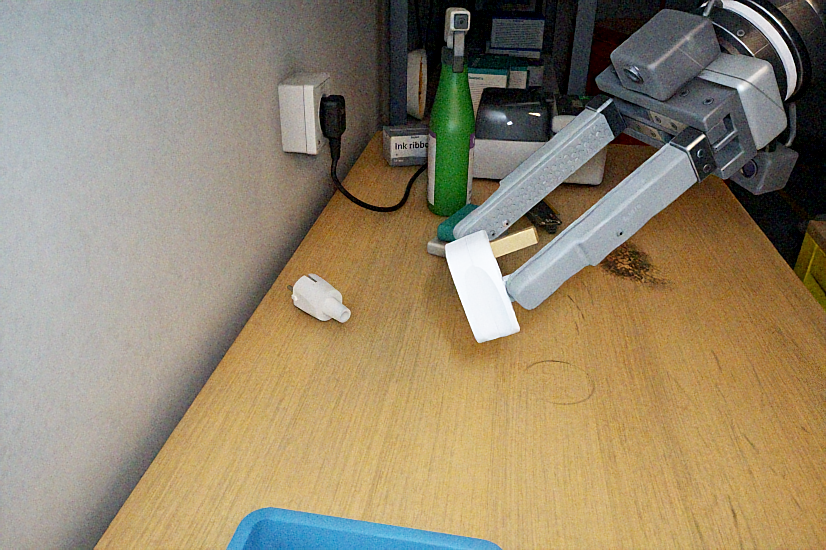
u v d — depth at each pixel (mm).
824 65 308
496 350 622
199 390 598
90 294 423
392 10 1253
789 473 489
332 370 590
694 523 447
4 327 349
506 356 614
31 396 375
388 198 955
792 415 547
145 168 476
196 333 582
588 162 988
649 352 624
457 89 839
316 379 578
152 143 483
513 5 2907
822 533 441
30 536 384
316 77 769
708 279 755
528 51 1949
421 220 887
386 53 1381
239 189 653
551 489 471
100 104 417
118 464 472
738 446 514
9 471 362
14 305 356
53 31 369
